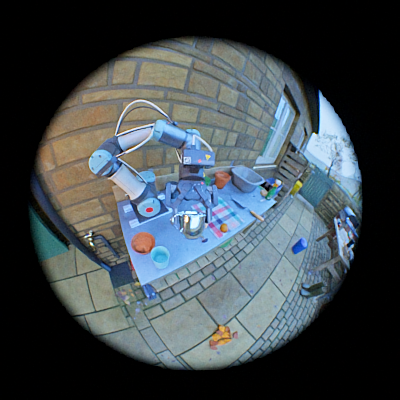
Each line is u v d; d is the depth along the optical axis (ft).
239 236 4.563
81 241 2.115
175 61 0.976
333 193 7.617
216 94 1.771
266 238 5.816
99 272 2.998
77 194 1.521
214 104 1.927
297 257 5.033
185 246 1.816
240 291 3.603
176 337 2.124
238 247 5.156
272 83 1.970
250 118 2.684
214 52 0.995
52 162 0.898
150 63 0.856
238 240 4.407
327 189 8.258
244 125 2.779
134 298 2.807
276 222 6.996
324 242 6.343
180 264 1.581
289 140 5.492
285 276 4.143
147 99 1.302
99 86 0.740
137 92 1.133
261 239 5.699
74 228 1.814
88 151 1.273
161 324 2.380
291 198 10.467
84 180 1.494
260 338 2.075
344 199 6.423
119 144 1.057
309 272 4.235
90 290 2.389
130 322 2.147
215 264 4.357
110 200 2.099
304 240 4.763
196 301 3.184
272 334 2.112
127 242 1.626
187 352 1.742
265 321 2.607
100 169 0.844
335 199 7.489
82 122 0.937
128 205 2.045
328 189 8.191
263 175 6.251
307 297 3.042
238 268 4.339
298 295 3.313
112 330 1.701
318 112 3.937
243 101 2.157
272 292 3.557
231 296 3.435
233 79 1.600
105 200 2.020
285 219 7.449
